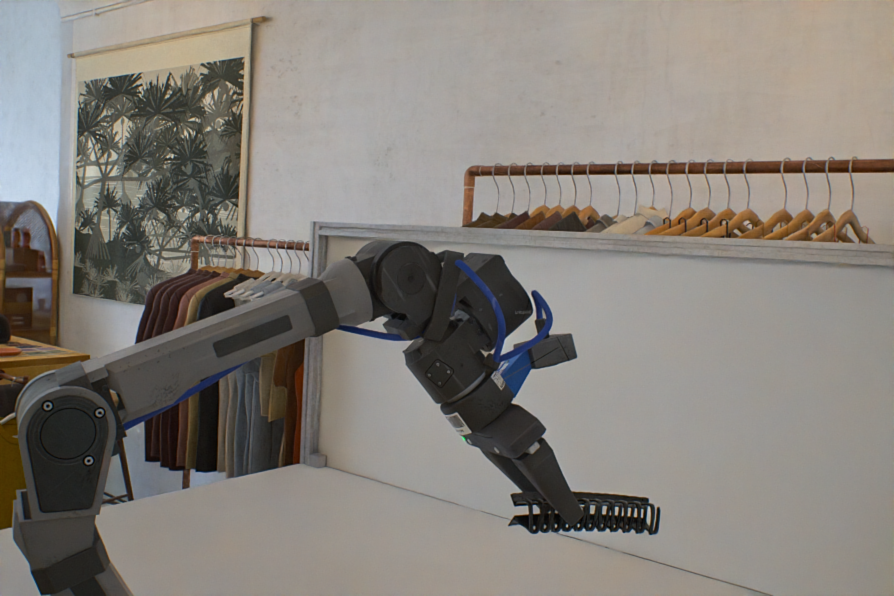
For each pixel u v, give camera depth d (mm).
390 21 3128
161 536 1508
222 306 2936
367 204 3205
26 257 4550
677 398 1480
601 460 1571
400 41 3097
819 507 1338
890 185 2080
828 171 1823
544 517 786
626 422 1540
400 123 3098
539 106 2720
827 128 2172
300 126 3442
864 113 2117
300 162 3443
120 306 4305
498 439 719
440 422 1802
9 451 2850
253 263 3634
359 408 1946
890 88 2080
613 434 1556
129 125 4202
